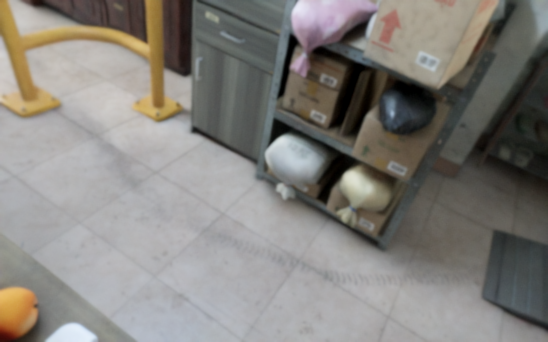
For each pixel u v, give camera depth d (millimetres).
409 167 1534
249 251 1755
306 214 2000
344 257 1832
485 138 2811
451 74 1374
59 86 2457
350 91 1823
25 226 1645
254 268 1691
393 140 1511
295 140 1874
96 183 1899
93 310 449
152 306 1481
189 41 2705
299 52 1645
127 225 1743
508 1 1904
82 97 2414
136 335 1389
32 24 3007
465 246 2045
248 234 1828
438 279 1841
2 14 1910
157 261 1631
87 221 1720
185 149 2218
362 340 1535
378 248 1917
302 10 1409
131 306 1466
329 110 1715
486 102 2178
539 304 1767
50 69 2584
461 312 1724
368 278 1767
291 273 1707
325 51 1646
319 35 1410
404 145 1497
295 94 1764
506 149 2612
